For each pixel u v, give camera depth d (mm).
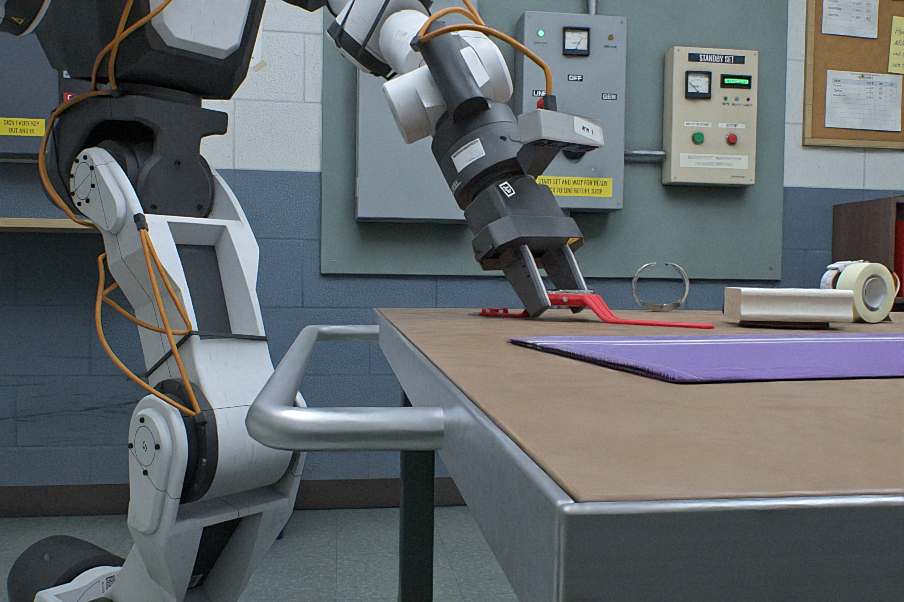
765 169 2771
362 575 2053
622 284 2735
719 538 138
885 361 355
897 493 147
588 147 718
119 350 2518
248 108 2547
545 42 2517
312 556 2185
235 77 1032
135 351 2525
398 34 905
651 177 2716
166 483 864
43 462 2498
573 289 733
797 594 140
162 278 896
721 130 2659
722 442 186
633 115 2700
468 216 735
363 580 2019
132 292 966
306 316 2593
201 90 1023
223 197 1059
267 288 2573
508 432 198
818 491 145
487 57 775
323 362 2606
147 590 970
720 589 138
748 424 210
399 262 2609
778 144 2775
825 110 2802
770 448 180
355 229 2586
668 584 137
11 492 2484
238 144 2547
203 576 1045
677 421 213
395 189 2487
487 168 724
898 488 147
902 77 2837
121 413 2525
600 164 2555
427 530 874
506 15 2630
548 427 202
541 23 2514
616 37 2548
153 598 961
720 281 2784
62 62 1039
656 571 136
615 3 2679
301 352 500
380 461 2642
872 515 141
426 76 776
